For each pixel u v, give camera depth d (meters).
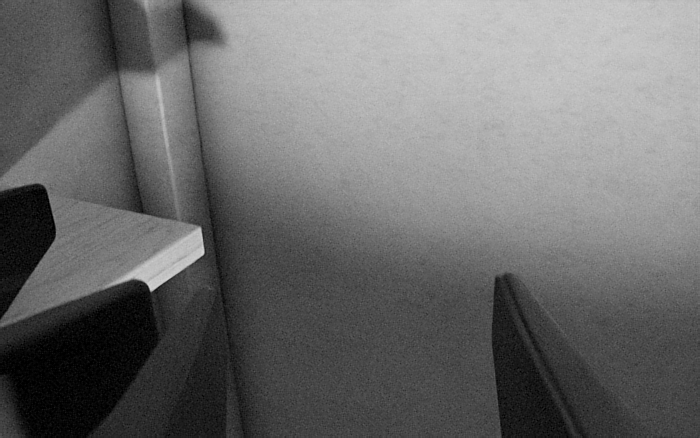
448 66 0.538
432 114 0.561
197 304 0.092
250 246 0.713
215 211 0.716
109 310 0.094
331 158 0.623
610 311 0.557
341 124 0.604
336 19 0.565
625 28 0.466
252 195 0.684
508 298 0.091
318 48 0.584
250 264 0.724
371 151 0.601
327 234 0.660
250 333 0.767
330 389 0.744
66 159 0.599
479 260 0.595
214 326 0.094
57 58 0.571
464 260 0.602
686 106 0.467
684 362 0.544
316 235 0.667
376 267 0.649
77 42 0.587
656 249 0.518
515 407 0.087
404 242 0.623
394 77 0.563
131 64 0.621
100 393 0.097
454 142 0.562
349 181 0.624
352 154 0.611
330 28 0.571
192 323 0.088
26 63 0.544
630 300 0.545
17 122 0.546
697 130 0.470
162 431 0.070
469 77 0.533
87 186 0.626
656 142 0.487
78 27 0.585
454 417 0.680
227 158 0.680
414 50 0.545
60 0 0.562
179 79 0.640
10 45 0.528
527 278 0.580
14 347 0.085
